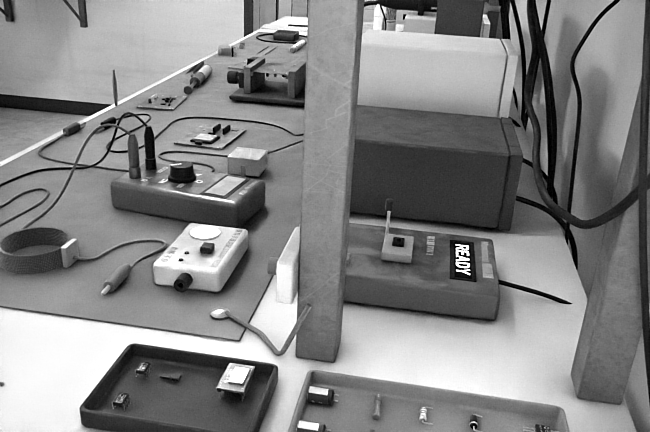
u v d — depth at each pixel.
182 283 0.551
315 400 0.435
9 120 3.671
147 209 0.700
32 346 0.487
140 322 0.519
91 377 0.458
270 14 4.183
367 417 0.430
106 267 0.597
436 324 0.541
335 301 0.464
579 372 0.461
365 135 0.707
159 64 3.638
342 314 0.499
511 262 0.649
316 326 0.475
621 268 0.419
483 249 0.604
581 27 1.061
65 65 3.736
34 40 3.710
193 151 0.896
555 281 0.618
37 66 3.768
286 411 0.436
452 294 0.536
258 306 0.553
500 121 0.789
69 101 3.812
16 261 0.573
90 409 0.419
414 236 0.622
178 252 0.583
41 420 0.417
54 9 3.620
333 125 0.415
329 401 0.433
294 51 1.620
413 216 0.715
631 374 0.649
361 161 0.701
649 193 0.397
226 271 0.575
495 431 0.423
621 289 0.424
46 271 0.583
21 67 3.788
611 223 0.426
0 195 0.735
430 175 0.694
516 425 0.429
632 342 0.437
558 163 1.120
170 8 3.507
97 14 3.589
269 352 0.494
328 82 0.405
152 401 0.434
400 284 0.541
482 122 0.778
